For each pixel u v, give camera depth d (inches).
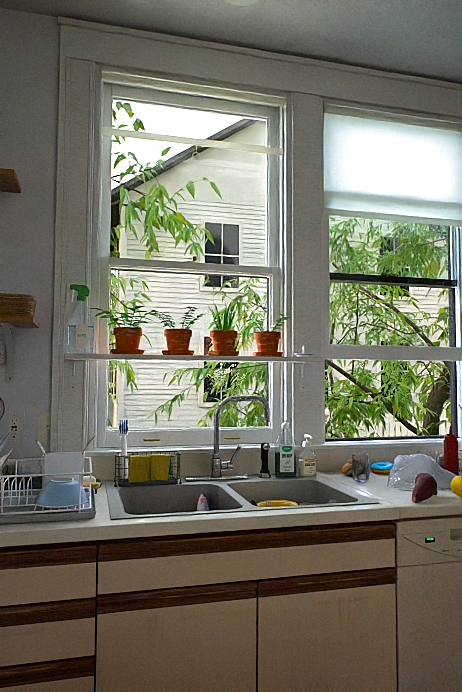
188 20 85.13
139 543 58.26
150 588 58.49
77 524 57.28
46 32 84.01
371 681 64.48
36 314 81.31
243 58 91.34
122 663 57.31
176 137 89.06
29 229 81.73
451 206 102.22
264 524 61.35
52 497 60.11
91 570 57.03
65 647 55.96
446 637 67.56
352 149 97.47
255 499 80.82
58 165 82.21
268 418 78.64
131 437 85.71
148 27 86.89
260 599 61.55
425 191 100.93
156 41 87.61
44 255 82.08
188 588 59.44
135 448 84.04
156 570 58.76
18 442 79.47
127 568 57.99
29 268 81.42
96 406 83.88
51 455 69.56
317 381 91.66
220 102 94.76
